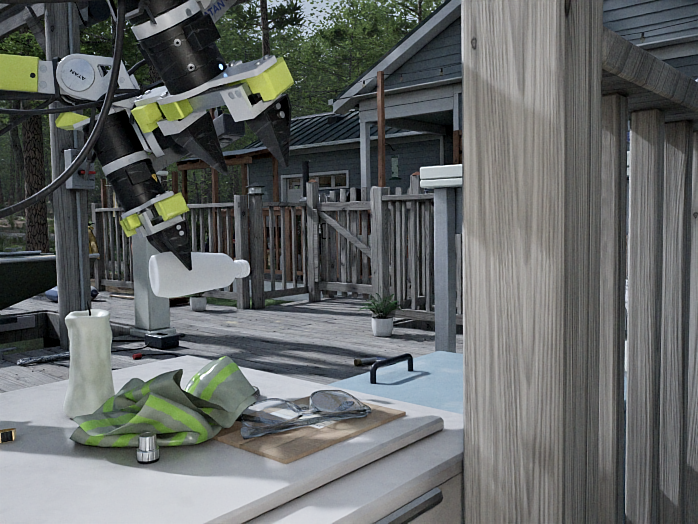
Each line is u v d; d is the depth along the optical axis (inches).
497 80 20.05
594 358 21.41
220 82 20.30
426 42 426.87
